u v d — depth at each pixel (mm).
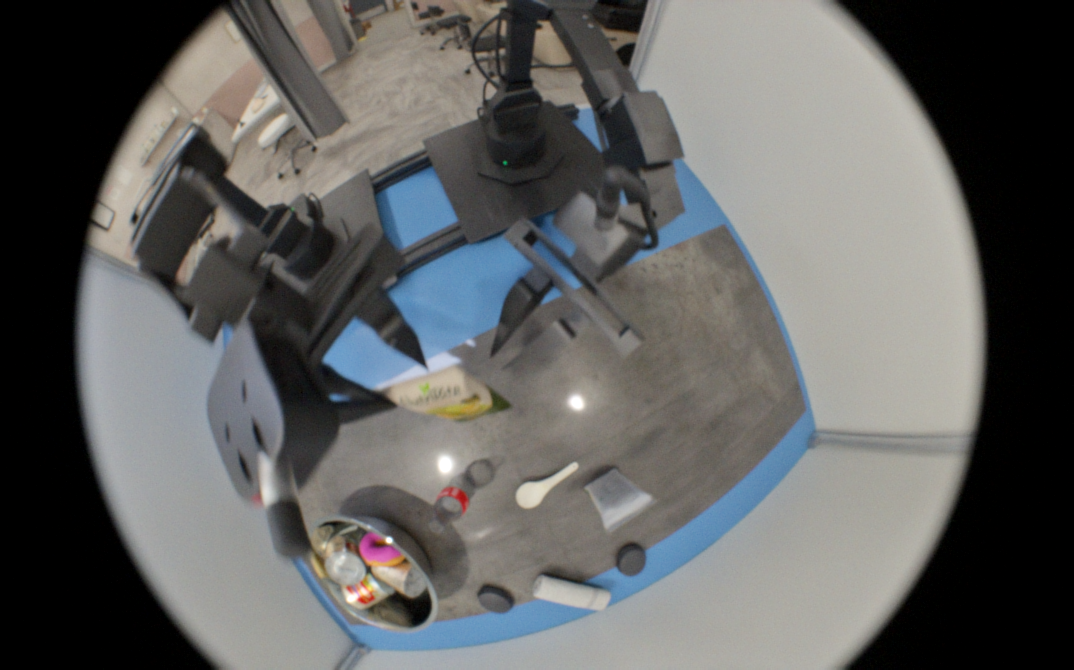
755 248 535
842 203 244
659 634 271
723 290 540
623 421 492
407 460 474
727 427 487
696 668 154
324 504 447
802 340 482
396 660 320
